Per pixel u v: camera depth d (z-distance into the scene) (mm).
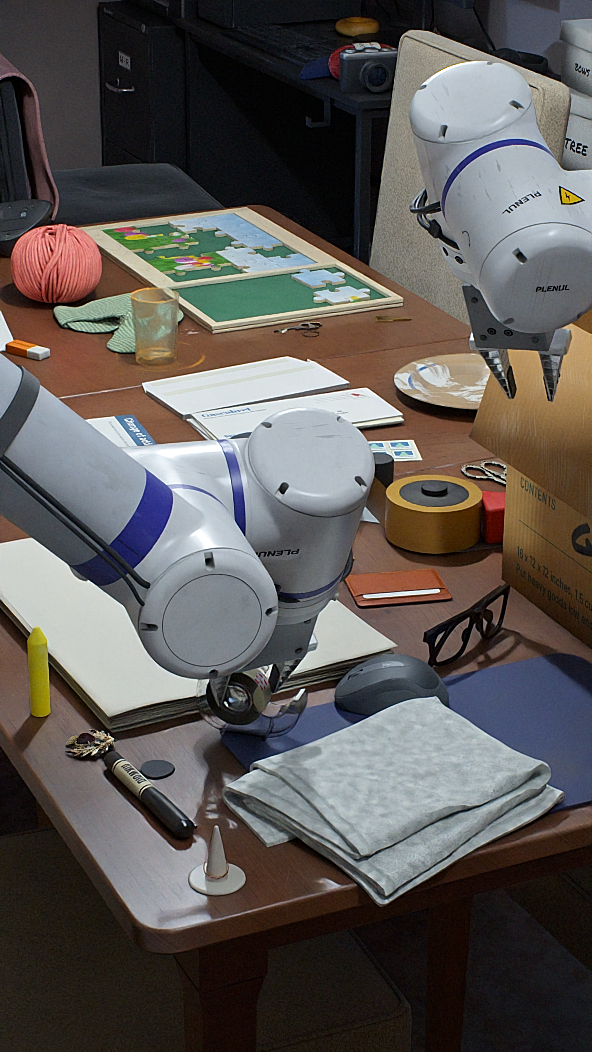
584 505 1958
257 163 5501
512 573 2197
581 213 1623
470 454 2542
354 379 2781
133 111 5454
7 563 2207
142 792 1801
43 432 1406
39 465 1406
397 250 3376
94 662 2006
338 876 1708
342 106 4481
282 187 5557
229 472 1604
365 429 2616
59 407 1427
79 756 1881
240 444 1627
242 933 1667
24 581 2168
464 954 2573
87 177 4859
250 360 2844
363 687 1933
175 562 1441
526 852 1763
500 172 1646
